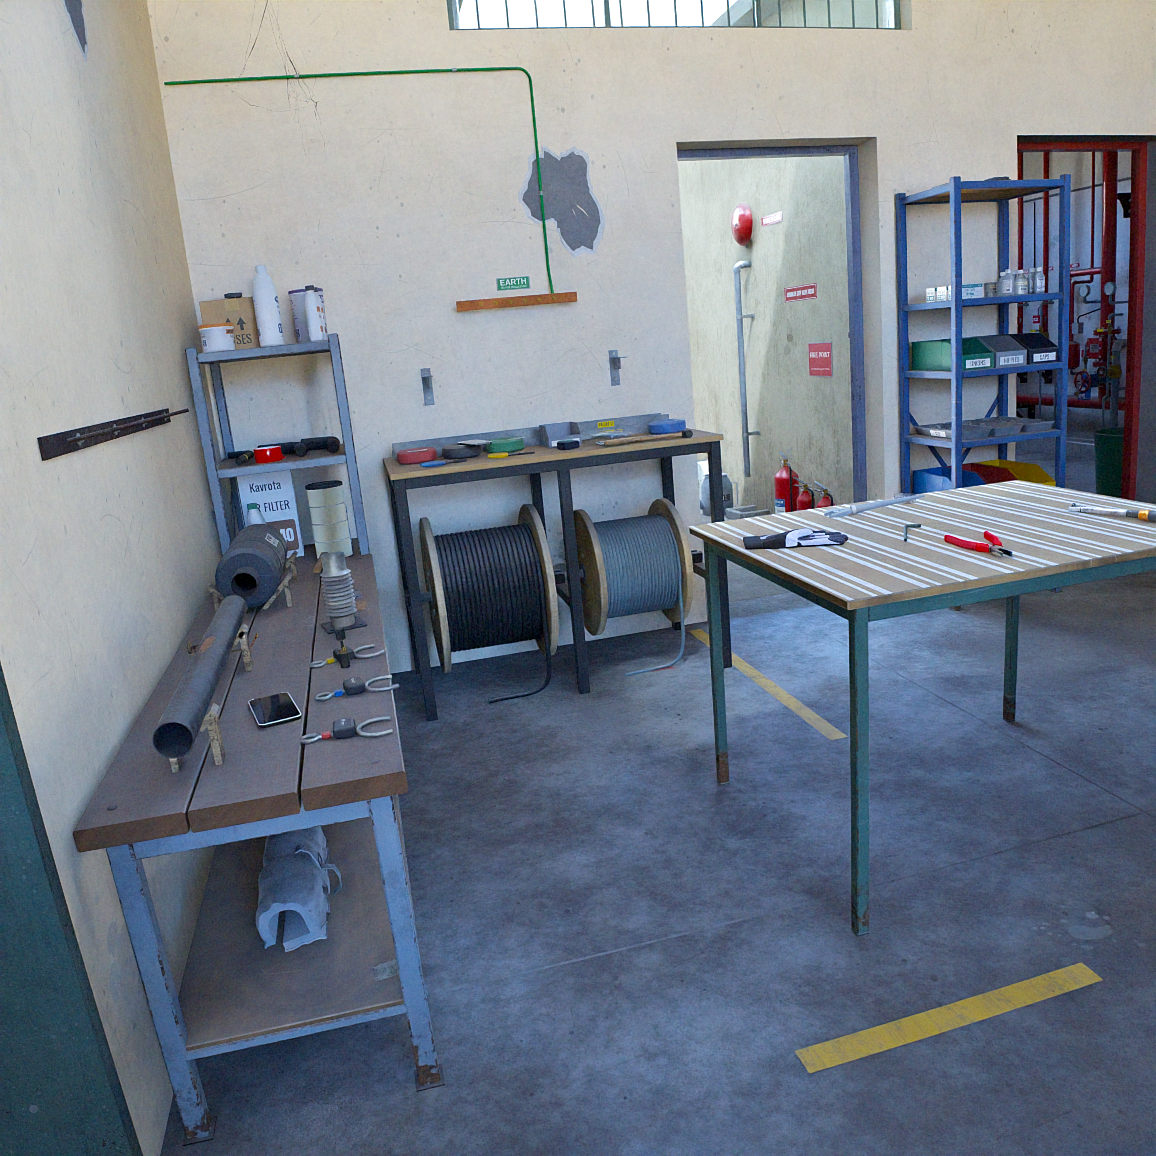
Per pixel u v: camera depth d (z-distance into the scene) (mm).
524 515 3670
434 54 3462
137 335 2399
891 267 4122
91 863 1474
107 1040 1402
